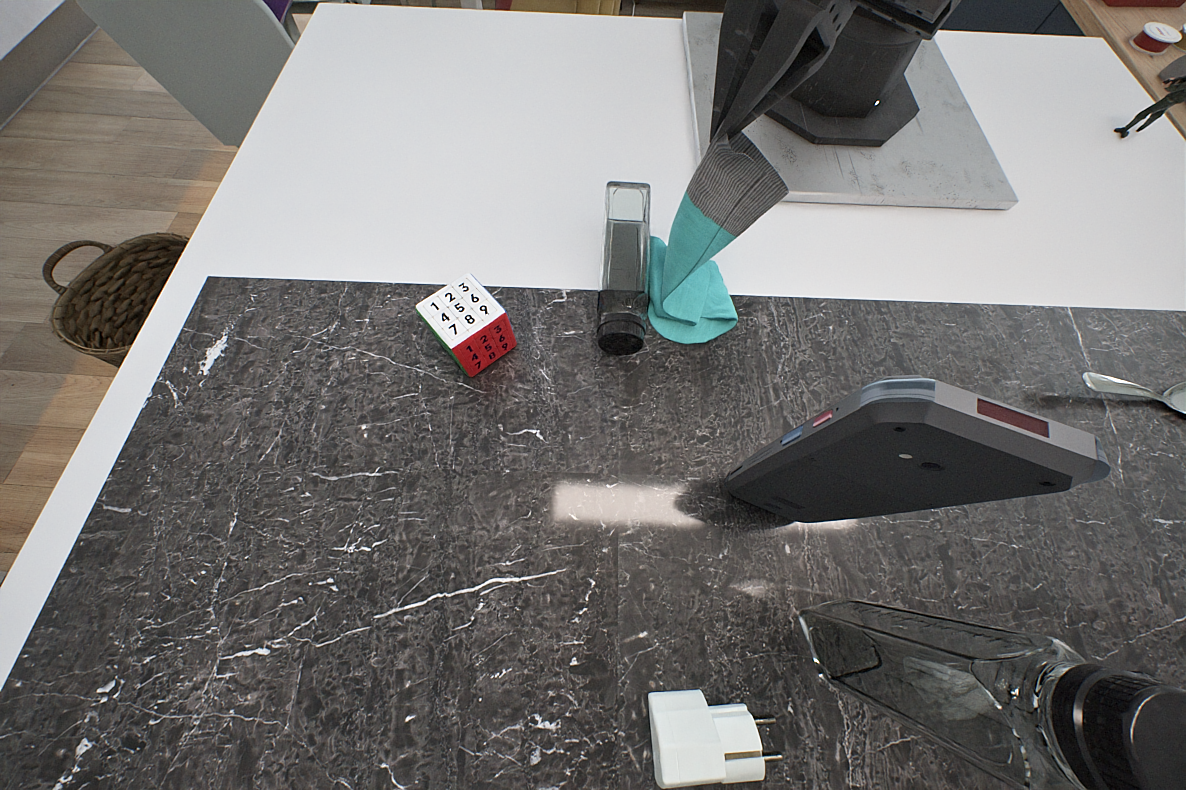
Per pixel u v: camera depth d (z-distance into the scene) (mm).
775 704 264
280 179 439
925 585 294
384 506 306
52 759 244
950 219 441
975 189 441
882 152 461
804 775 250
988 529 311
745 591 290
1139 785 111
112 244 1519
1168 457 338
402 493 311
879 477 184
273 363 351
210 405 334
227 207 422
